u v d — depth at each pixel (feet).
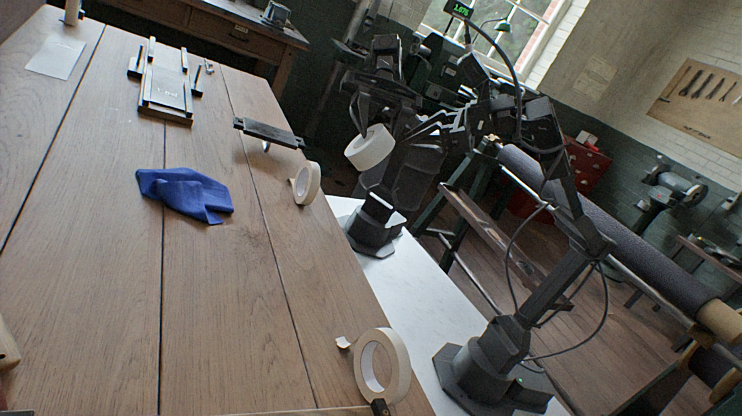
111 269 1.938
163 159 2.913
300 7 10.608
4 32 3.291
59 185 2.257
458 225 8.692
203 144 3.341
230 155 3.380
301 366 1.934
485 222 7.105
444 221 12.108
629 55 15.179
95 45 4.107
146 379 1.582
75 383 1.468
